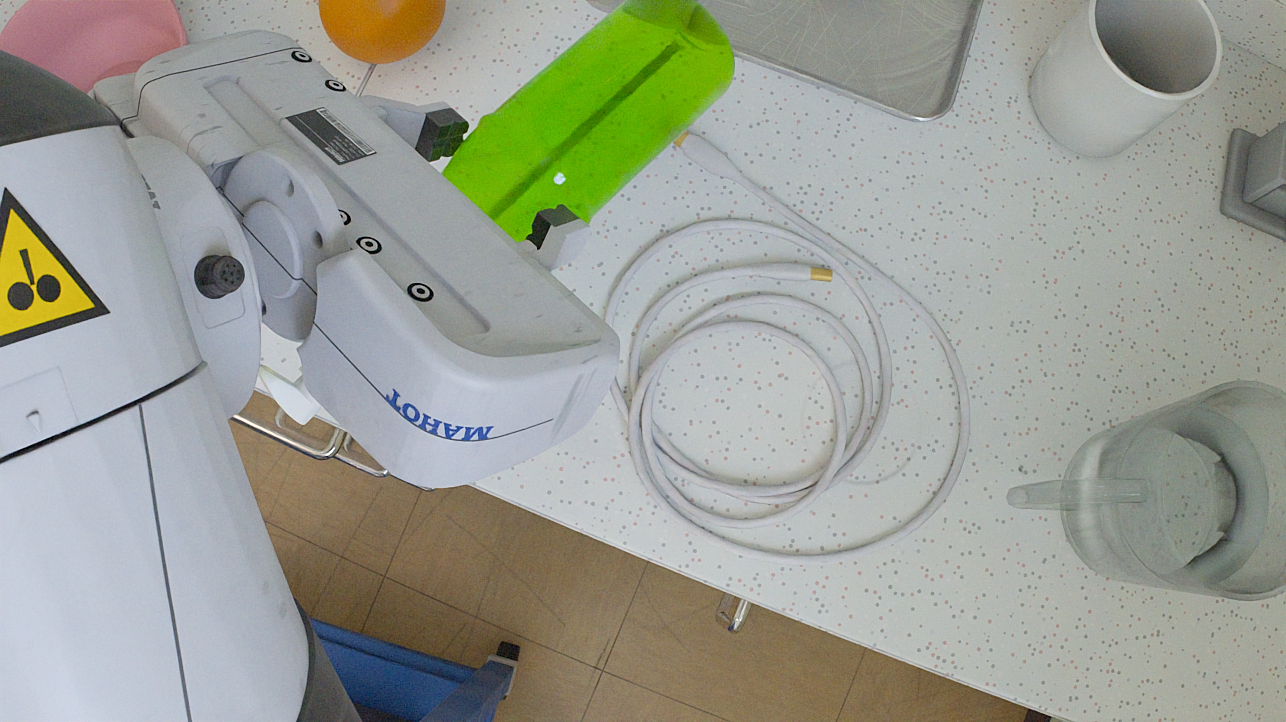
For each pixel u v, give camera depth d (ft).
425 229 1.084
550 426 1.052
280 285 1.055
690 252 1.864
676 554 1.771
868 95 1.918
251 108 1.131
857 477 1.800
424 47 1.924
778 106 1.918
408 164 1.155
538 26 1.936
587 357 1.029
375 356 0.960
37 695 0.450
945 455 1.810
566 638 4.281
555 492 1.785
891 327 1.849
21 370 0.452
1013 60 1.950
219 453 0.576
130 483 0.497
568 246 1.259
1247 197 1.858
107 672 0.473
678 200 1.881
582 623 4.293
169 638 0.502
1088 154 1.896
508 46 1.928
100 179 0.513
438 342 0.930
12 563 0.445
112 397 0.495
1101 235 1.890
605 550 4.349
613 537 1.773
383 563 4.316
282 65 1.201
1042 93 1.867
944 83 1.921
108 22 1.837
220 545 0.549
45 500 0.458
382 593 4.294
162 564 0.505
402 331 0.928
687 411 1.814
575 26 1.938
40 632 0.452
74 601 0.464
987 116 1.926
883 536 1.783
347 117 1.175
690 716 4.235
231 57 1.173
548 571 4.328
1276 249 1.897
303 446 2.031
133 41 1.872
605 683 4.251
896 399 1.826
